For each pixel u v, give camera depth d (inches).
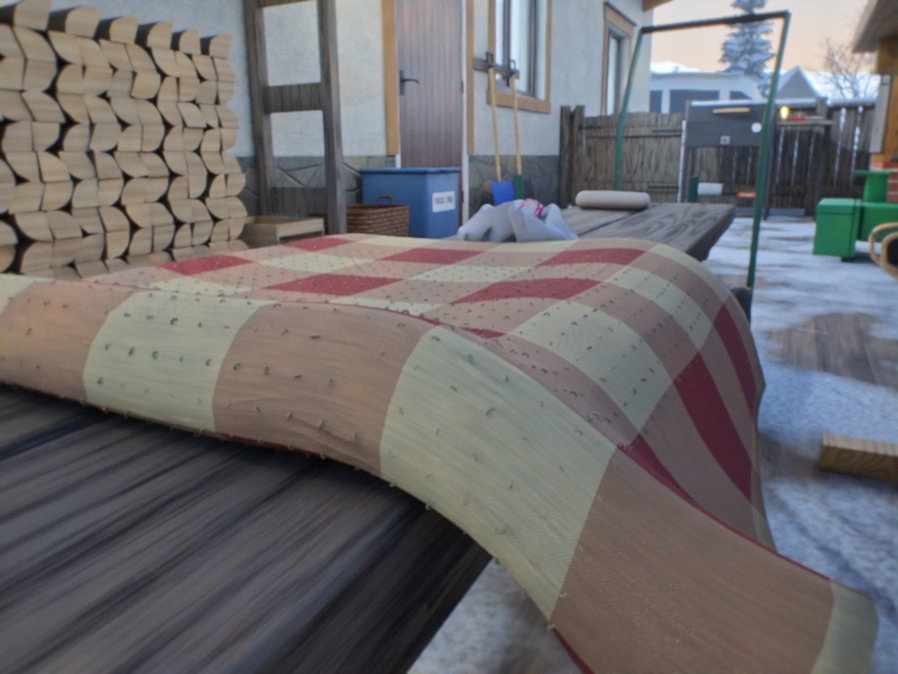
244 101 118.57
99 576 5.85
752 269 73.00
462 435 6.48
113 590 5.65
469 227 22.67
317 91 112.99
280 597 5.56
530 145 244.73
